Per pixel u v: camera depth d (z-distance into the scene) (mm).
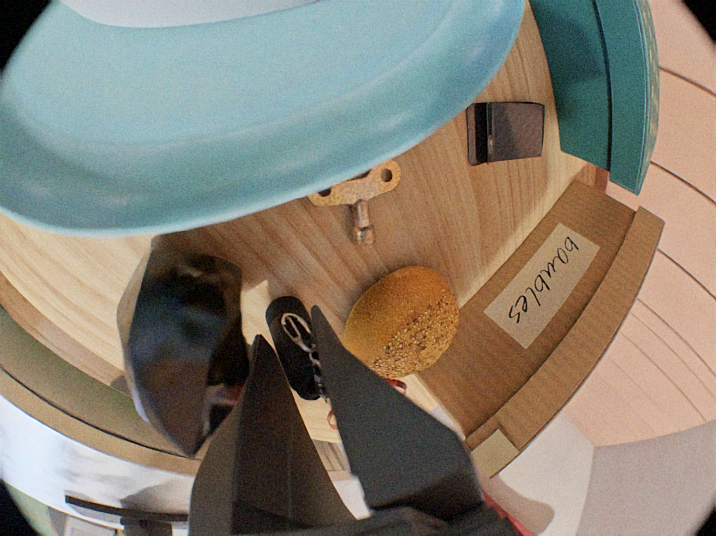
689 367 180
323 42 64
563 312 160
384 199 119
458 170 131
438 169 124
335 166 73
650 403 310
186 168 62
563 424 872
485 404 157
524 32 94
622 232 156
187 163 62
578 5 54
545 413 128
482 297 203
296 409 97
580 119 128
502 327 181
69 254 55
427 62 79
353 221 118
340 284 133
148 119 51
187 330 54
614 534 231
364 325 129
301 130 76
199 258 76
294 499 60
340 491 1125
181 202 58
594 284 155
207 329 58
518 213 183
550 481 736
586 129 130
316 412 190
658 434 283
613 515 305
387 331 127
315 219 108
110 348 82
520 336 170
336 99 78
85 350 640
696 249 134
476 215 158
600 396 533
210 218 59
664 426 259
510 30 65
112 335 80
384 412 52
